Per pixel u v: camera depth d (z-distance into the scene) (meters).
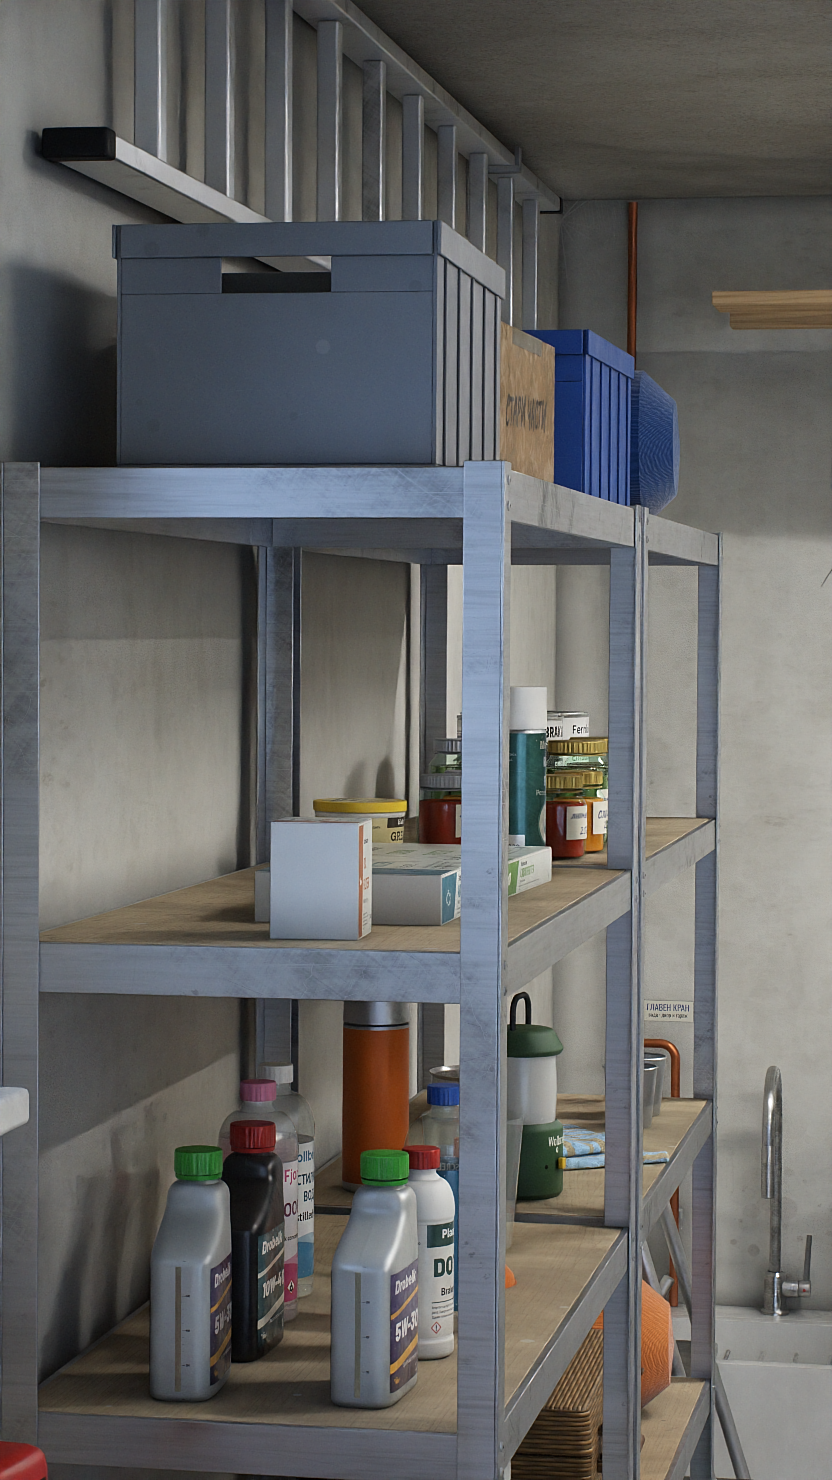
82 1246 3.155
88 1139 3.170
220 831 3.678
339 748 4.318
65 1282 3.100
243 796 3.785
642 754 3.751
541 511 2.957
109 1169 3.245
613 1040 3.727
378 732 4.580
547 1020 6.280
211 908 3.156
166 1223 2.912
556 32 4.518
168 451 2.859
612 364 4.015
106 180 3.102
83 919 3.041
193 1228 2.901
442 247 2.812
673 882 6.301
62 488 2.798
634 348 6.231
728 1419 5.373
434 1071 4.533
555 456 3.840
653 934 6.312
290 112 3.733
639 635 3.700
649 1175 4.075
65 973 2.813
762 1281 6.297
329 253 2.824
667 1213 5.376
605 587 6.305
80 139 2.934
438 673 4.807
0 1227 2.829
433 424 2.817
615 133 5.434
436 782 3.871
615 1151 3.731
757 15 4.386
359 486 2.748
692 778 6.287
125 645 3.277
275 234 2.831
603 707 6.315
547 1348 3.098
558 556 4.757
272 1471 2.794
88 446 3.137
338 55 3.991
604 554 4.744
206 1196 2.924
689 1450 4.444
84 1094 3.154
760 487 6.241
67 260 3.061
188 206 3.290
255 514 2.766
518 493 2.820
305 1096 4.140
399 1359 2.867
